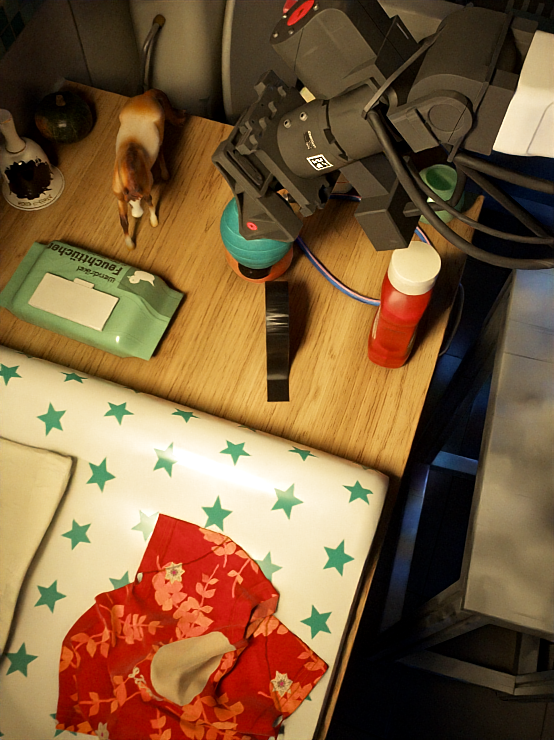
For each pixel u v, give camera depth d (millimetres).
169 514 722
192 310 864
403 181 495
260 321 858
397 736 1476
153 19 1111
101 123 989
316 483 694
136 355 815
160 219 921
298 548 704
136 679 628
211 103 1255
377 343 788
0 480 737
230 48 1174
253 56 1281
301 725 653
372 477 705
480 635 1558
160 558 703
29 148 879
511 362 879
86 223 918
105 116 995
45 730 648
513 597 762
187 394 818
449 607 827
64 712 645
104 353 840
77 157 964
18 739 644
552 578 770
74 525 725
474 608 757
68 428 729
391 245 614
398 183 595
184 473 711
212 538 712
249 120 572
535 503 805
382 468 781
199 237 909
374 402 814
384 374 829
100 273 832
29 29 919
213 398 816
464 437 1751
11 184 899
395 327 740
